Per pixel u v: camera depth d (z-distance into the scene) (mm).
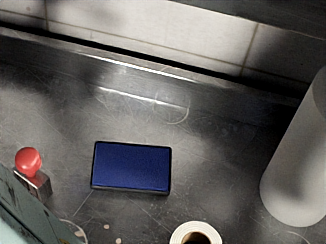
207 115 812
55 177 726
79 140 763
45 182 664
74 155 748
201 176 751
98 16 738
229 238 703
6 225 202
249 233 709
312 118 562
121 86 806
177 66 788
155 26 730
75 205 706
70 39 792
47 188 680
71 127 774
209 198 733
